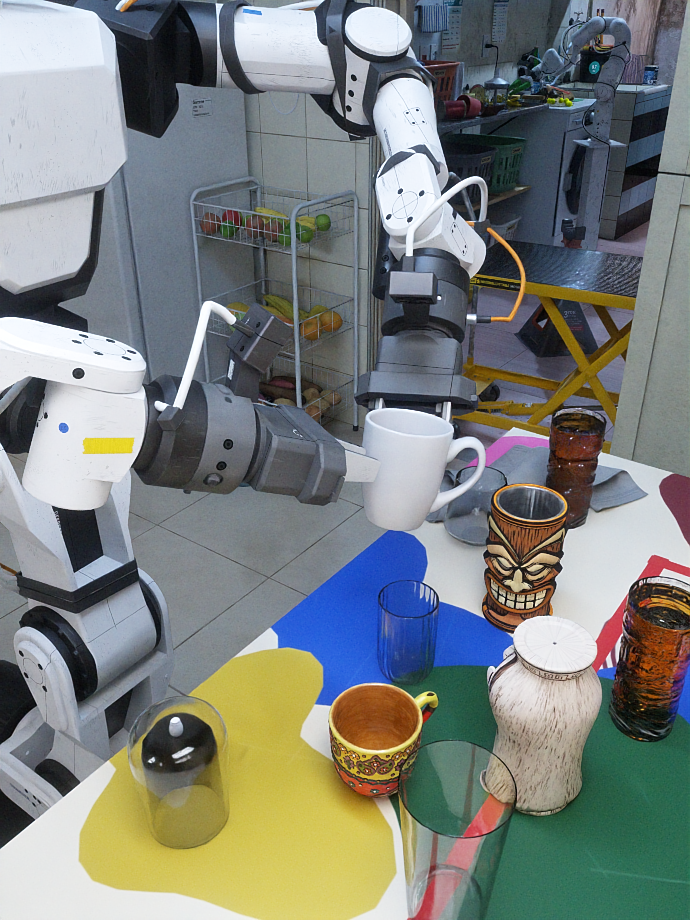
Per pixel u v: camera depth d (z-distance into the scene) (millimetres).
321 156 2702
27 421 968
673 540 1151
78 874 715
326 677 922
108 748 1179
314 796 784
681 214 1702
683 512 1213
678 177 1670
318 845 739
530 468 1240
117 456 608
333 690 905
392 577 1081
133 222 2515
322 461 664
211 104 2629
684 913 681
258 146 2840
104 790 792
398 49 943
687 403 1852
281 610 2158
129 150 2429
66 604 1049
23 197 803
